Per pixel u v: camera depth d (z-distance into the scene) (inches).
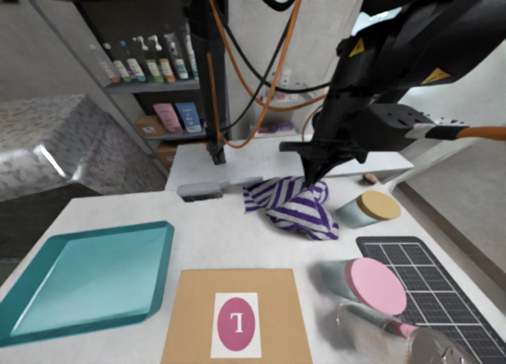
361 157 13.28
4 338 8.06
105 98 45.51
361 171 17.44
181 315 5.69
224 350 5.06
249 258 10.74
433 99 41.19
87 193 18.72
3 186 13.63
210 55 8.05
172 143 56.12
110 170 21.19
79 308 9.03
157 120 43.69
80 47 35.05
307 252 10.89
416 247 10.82
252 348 5.07
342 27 35.88
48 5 29.36
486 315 8.42
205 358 4.96
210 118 12.53
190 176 17.71
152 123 42.62
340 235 11.64
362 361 7.45
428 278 9.57
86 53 36.07
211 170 18.29
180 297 6.05
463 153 39.17
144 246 11.37
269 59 40.31
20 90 41.73
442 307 8.64
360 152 12.97
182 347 5.14
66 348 8.05
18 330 8.46
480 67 33.07
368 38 4.51
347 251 10.86
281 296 5.98
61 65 37.67
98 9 30.32
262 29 34.99
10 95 42.61
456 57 3.77
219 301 5.92
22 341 7.35
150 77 38.25
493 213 35.32
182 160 19.72
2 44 33.53
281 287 6.18
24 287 9.13
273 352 5.00
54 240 10.90
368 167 17.84
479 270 37.58
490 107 32.05
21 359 7.83
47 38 33.30
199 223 12.66
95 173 18.27
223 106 12.01
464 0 3.25
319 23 34.92
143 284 9.75
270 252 10.97
